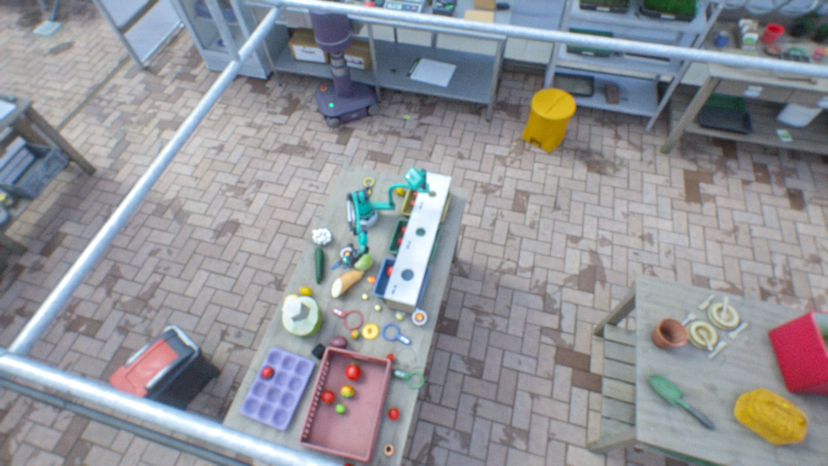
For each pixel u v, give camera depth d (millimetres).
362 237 1953
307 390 1981
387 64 4138
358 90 4003
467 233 3352
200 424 777
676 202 3439
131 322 3054
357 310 2184
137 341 2977
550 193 3531
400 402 1938
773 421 1732
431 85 3951
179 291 3173
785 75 2938
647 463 2472
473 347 2869
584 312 2972
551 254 3227
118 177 3798
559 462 2490
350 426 1883
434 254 2343
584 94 3824
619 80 3953
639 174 3605
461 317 2986
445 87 3929
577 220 3381
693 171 3602
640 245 3239
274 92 4336
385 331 2119
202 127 4103
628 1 3182
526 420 2617
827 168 3568
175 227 3484
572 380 2734
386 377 1886
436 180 2432
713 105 3576
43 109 4325
